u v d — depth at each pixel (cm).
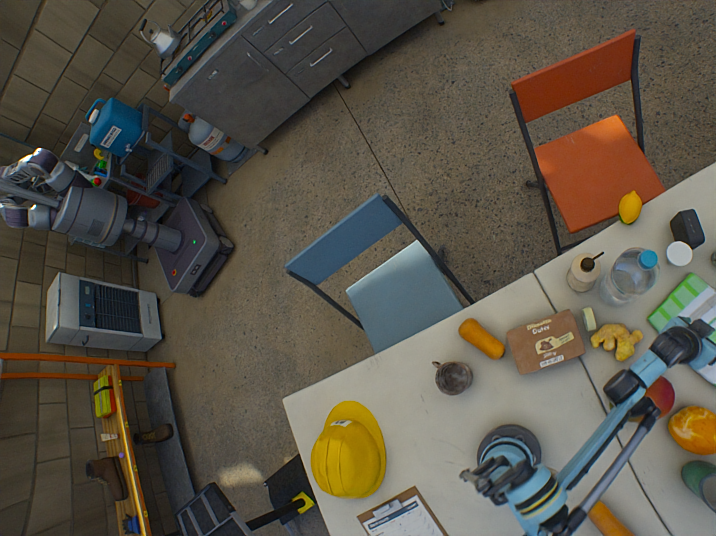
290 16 169.5
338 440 90.1
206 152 279.3
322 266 121.4
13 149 204.7
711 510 57.1
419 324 127.5
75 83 203.3
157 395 254.3
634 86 87.3
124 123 204.9
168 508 229.2
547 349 77.0
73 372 222.4
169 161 230.3
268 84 205.6
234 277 249.7
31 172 153.3
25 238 230.9
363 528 92.7
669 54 136.7
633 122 140.7
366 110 222.5
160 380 255.3
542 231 155.5
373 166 209.9
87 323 218.3
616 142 104.1
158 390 254.6
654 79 138.1
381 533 89.2
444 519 82.8
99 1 171.7
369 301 139.3
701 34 132.2
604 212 103.2
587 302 78.4
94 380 235.4
